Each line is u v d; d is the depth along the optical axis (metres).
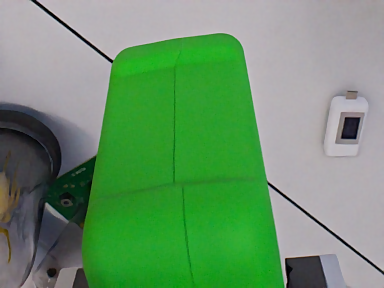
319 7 0.487
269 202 0.176
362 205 0.587
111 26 0.495
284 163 0.562
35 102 0.530
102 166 0.198
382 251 0.616
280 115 0.537
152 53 0.245
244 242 0.165
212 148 0.196
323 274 0.193
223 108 0.213
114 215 0.173
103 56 0.509
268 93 0.526
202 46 0.244
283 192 0.579
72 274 0.202
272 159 0.560
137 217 0.171
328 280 0.190
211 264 0.165
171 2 0.484
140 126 0.212
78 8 0.487
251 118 0.209
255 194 0.173
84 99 0.528
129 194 0.179
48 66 0.512
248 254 0.165
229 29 0.496
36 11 0.488
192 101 0.219
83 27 0.495
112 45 0.503
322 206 0.588
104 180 0.192
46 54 0.507
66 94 0.526
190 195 0.174
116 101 0.228
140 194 0.178
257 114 0.536
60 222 0.597
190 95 0.222
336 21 0.493
